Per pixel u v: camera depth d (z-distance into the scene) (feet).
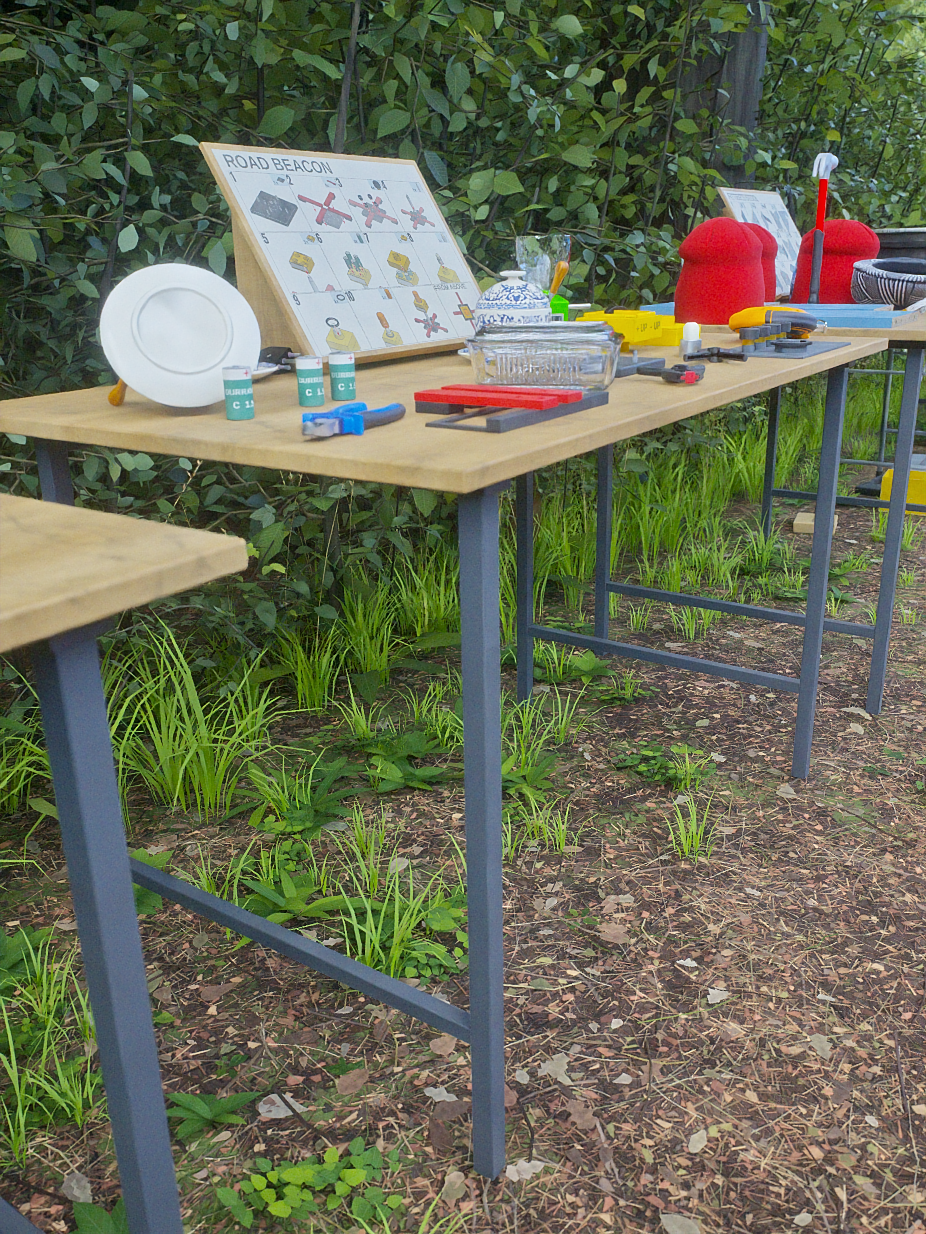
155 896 5.060
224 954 4.669
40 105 7.620
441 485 2.478
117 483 6.715
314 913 4.805
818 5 22.008
